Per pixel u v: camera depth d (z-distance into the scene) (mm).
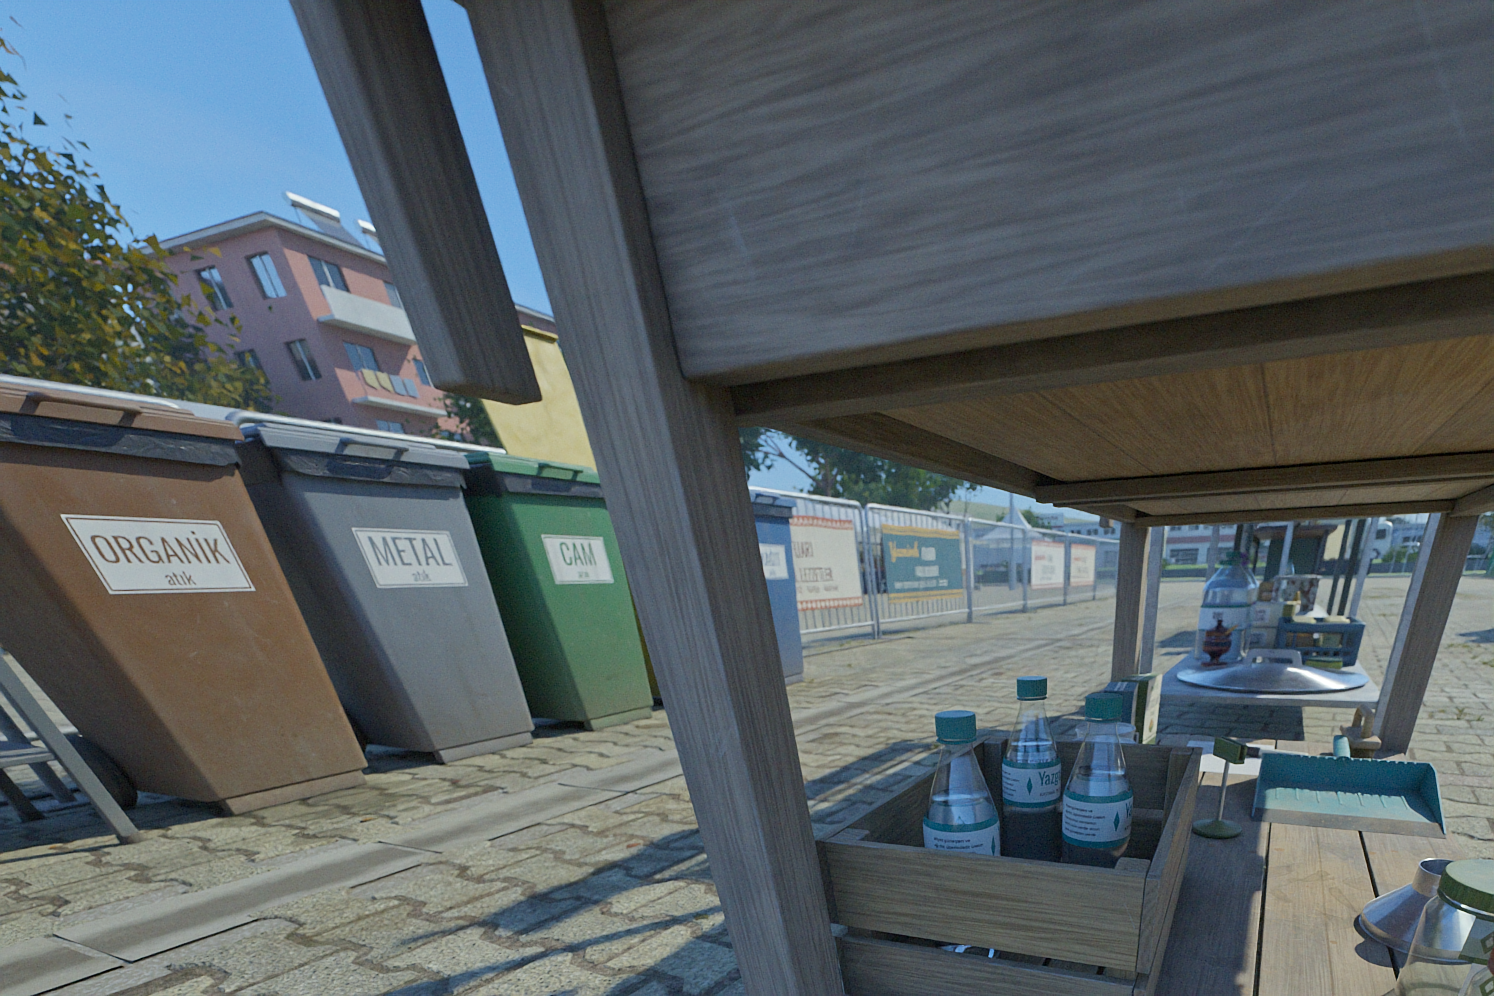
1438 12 167
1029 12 193
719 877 409
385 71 237
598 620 2520
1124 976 444
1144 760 696
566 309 269
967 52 201
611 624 2575
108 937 1129
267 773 1757
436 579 2033
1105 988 443
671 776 1964
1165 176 199
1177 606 10456
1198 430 463
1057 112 201
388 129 240
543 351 2785
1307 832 866
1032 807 672
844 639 6264
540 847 1460
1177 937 627
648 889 1239
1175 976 567
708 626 321
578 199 247
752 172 236
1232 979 561
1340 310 222
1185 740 1350
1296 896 699
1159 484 675
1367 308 220
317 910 1193
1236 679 1787
